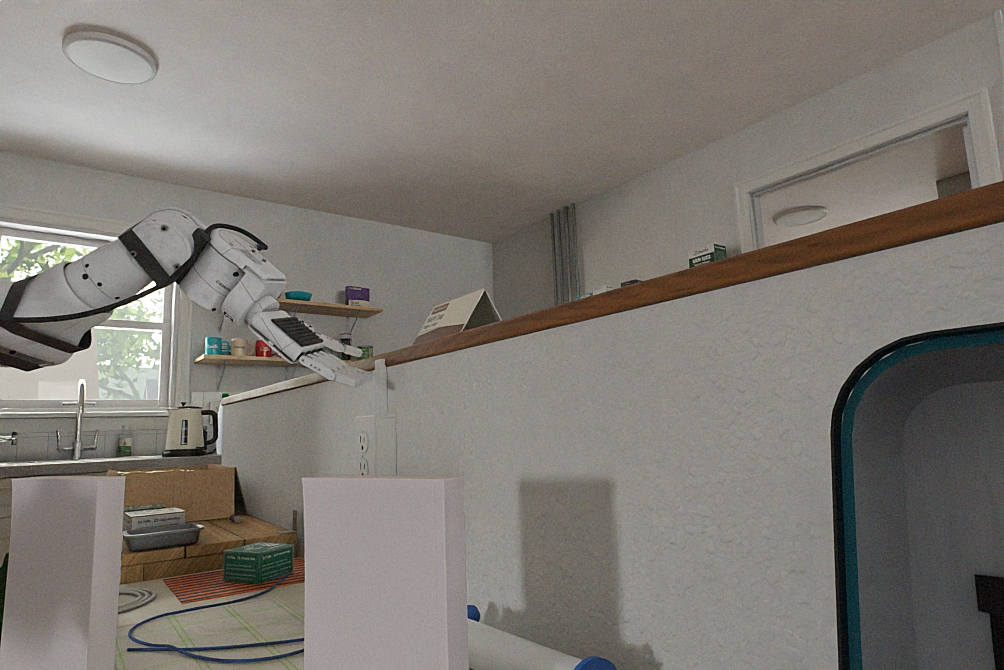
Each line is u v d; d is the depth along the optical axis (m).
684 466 0.464
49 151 2.806
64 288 0.773
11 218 2.773
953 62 2.167
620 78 2.392
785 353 0.404
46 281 0.779
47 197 2.866
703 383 0.455
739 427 0.428
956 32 2.166
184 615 0.752
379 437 0.838
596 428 0.542
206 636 0.669
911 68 2.275
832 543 0.372
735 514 0.426
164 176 3.116
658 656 0.472
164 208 0.843
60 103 2.416
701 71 2.361
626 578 0.503
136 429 2.941
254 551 0.915
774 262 0.410
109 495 0.533
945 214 0.331
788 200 3.799
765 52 2.251
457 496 0.404
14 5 1.875
